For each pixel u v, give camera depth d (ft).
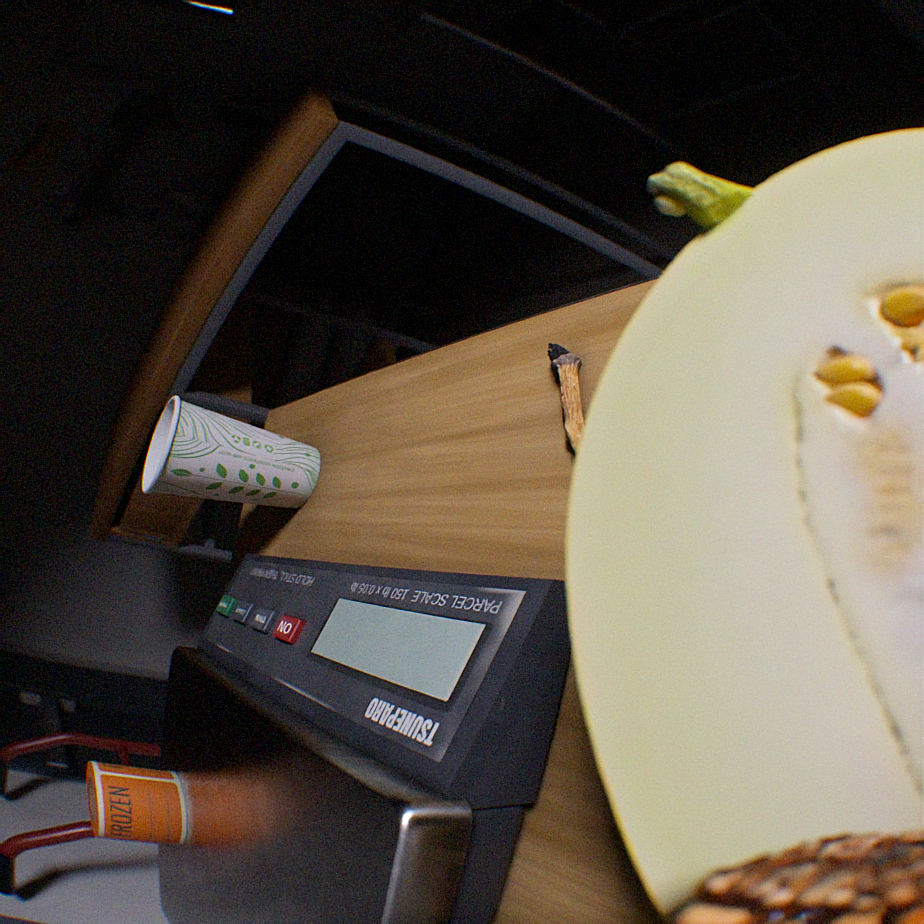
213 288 2.899
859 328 0.296
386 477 1.270
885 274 0.286
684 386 0.392
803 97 4.106
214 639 1.415
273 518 1.715
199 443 1.366
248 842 0.864
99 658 6.943
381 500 1.260
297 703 0.969
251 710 0.963
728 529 0.338
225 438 1.410
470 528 1.009
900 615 0.242
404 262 7.867
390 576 0.999
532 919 0.635
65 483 6.925
